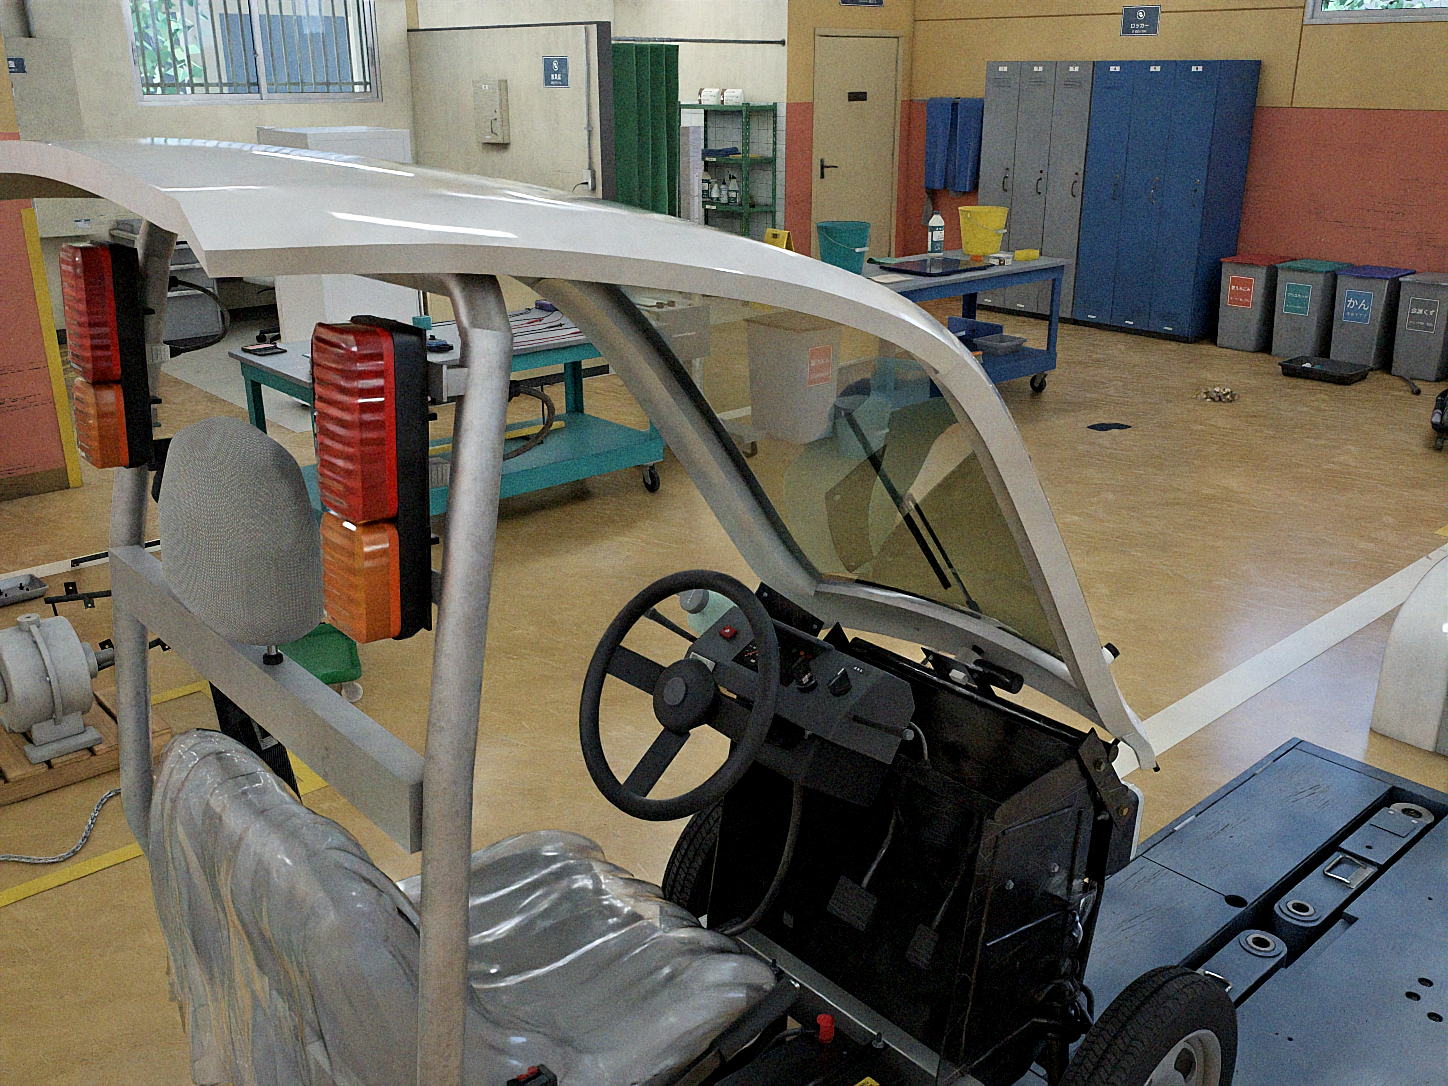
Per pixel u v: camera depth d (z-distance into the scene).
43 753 3.291
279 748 1.637
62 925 2.787
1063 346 8.587
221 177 0.882
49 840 3.094
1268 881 2.934
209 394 7.330
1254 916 2.888
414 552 0.962
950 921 2.172
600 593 4.549
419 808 1.005
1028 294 9.487
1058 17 9.373
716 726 1.630
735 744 2.149
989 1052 1.941
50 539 5.072
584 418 5.899
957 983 1.829
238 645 1.235
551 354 5.092
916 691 2.188
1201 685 3.869
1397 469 5.951
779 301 1.097
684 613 4.381
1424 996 2.570
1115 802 1.985
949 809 2.175
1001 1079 1.994
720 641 1.858
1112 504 5.475
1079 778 1.920
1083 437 6.469
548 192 1.078
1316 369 7.602
